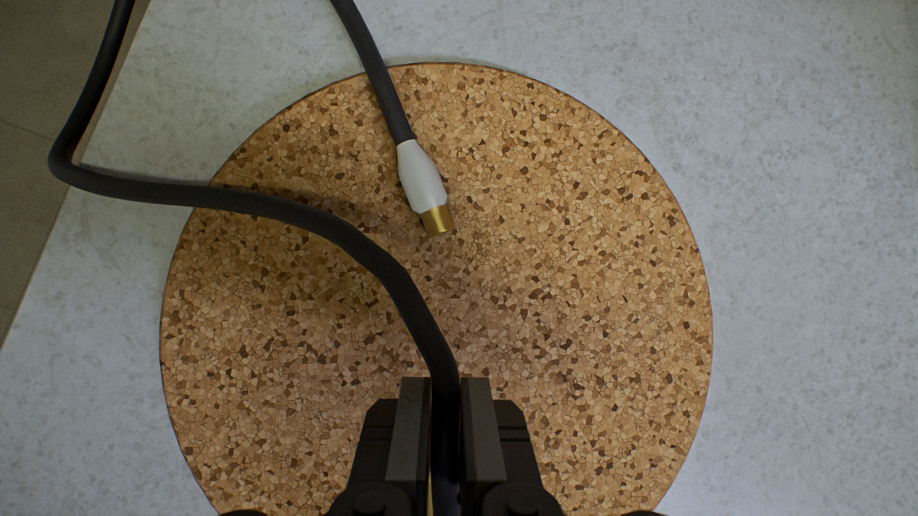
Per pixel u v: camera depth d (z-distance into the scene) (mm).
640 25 175
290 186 156
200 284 154
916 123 180
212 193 139
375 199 158
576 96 173
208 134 165
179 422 152
